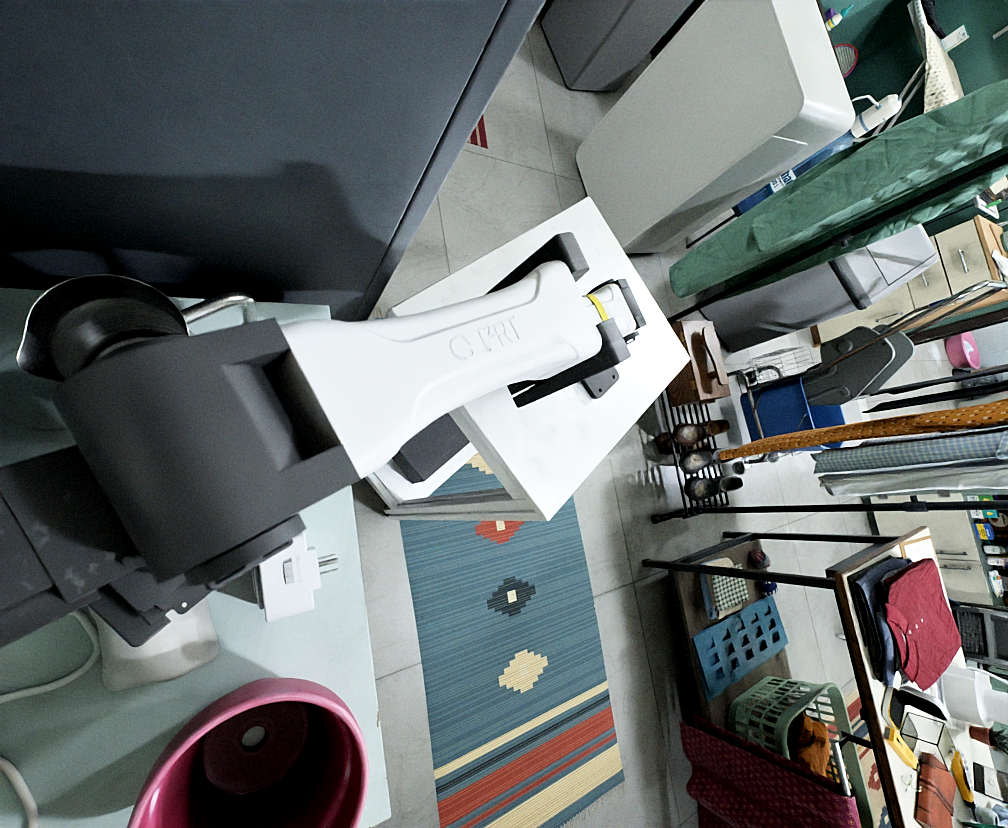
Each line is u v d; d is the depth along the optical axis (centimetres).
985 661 208.0
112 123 27.6
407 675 127.0
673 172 166.3
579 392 67.3
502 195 178.9
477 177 174.1
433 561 136.6
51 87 24.9
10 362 35.9
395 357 18.2
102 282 28.6
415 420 18.3
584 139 211.2
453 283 59.7
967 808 125.8
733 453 146.1
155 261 42.3
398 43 25.7
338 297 55.9
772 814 132.9
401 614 129.3
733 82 142.7
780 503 236.4
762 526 224.6
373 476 118.8
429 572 135.3
